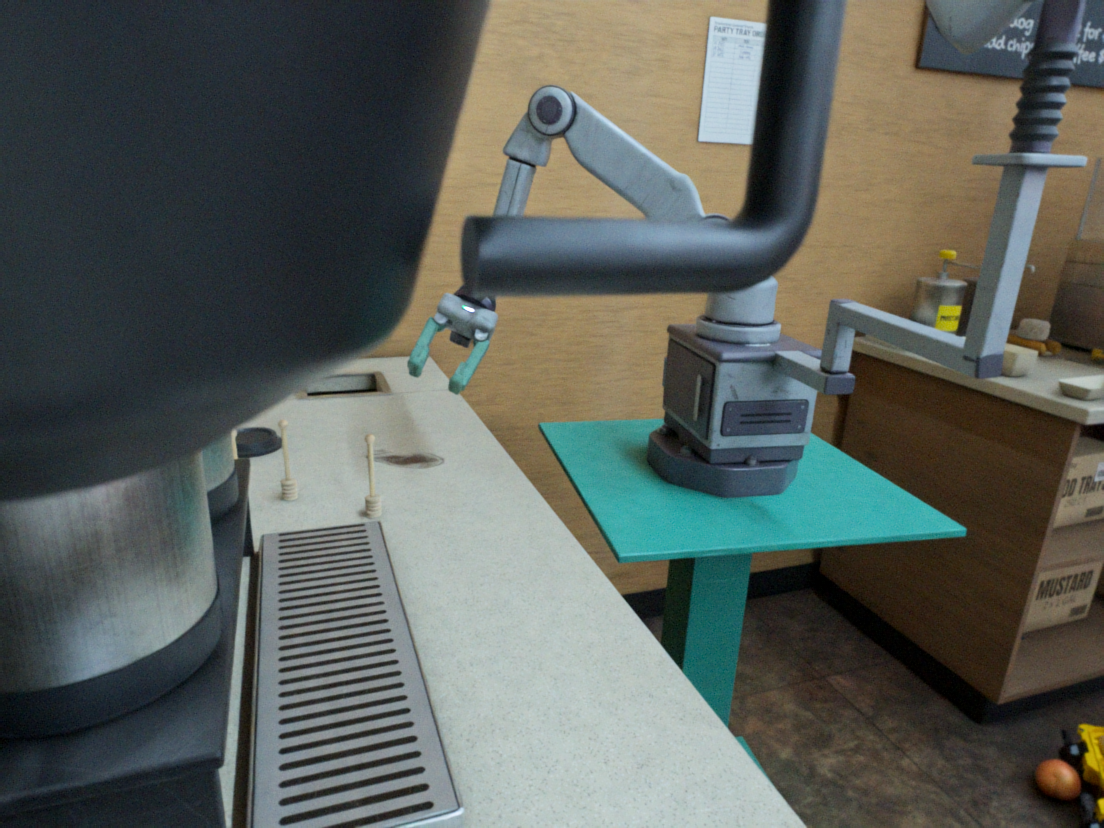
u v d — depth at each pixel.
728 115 1.823
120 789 0.381
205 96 0.066
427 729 0.540
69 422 0.073
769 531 0.951
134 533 0.395
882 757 1.738
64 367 0.069
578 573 0.806
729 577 1.168
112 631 0.398
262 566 0.753
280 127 0.073
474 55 0.111
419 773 0.501
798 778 1.667
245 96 0.068
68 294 0.066
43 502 0.360
